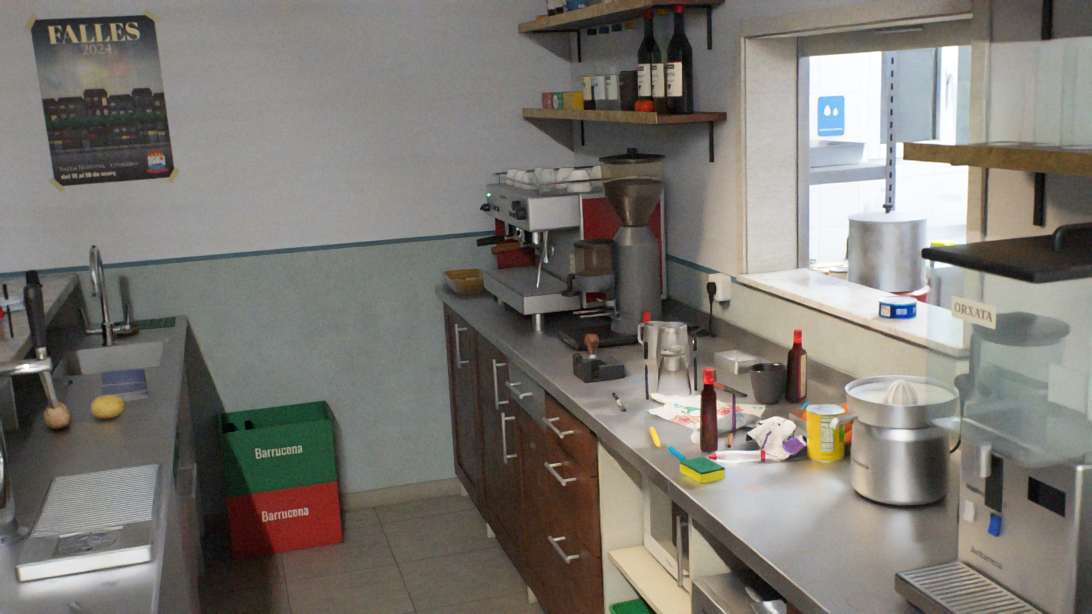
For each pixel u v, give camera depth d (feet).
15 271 13.232
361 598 12.364
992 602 5.074
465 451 14.482
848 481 6.998
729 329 10.730
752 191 10.190
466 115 14.475
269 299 14.163
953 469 7.117
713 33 10.513
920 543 6.045
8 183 13.037
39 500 7.558
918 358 7.886
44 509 7.101
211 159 13.649
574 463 9.586
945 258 4.976
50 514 7.004
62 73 12.988
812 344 9.315
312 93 13.857
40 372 6.794
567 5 12.967
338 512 13.829
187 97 13.439
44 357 6.791
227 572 13.215
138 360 12.356
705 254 11.212
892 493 6.513
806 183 10.338
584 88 12.696
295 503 13.647
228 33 13.443
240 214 13.869
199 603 11.554
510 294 11.963
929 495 6.499
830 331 9.012
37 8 12.793
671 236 12.017
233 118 13.637
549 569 10.798
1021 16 6.548
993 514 5.212
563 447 9.867
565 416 9.703
